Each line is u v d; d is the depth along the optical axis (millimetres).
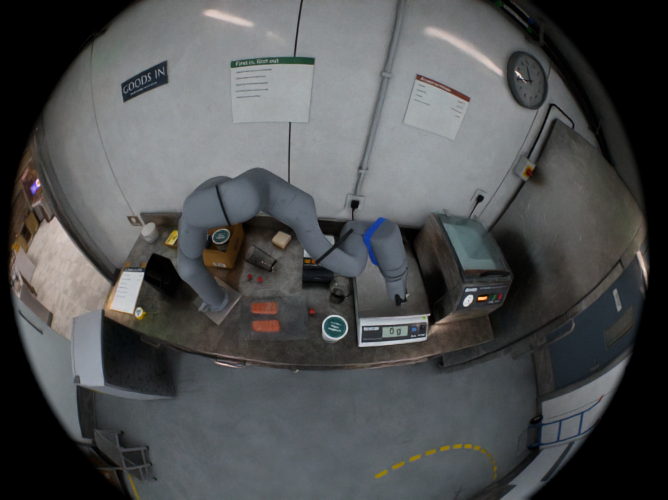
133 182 746
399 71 489
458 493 488
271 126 666
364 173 828
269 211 407
